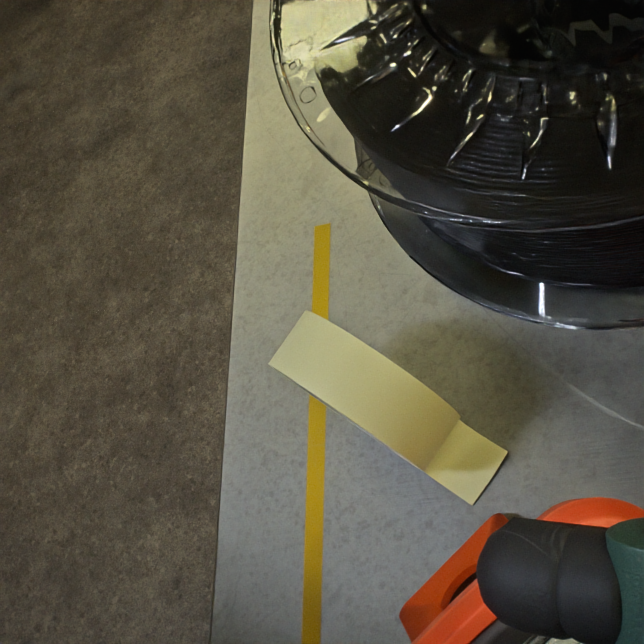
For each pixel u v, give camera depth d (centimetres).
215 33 162.2
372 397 28.1
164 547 129.4
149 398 139.7
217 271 143.1
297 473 34.0
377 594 31.1
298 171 39.0
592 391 30.6
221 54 159.7
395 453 32.5
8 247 164.4
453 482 31.3
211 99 156.9
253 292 37.7
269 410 35.4
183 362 139.5
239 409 36.0
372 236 36.3
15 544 140.3
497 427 31.5
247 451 35.2
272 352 36.3
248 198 39.6
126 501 134.8
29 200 166.6
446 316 33.8
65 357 149.6
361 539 32.1
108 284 151.4
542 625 10.5
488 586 10.7
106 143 163.6
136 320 146.2
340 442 33.7
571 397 30.8
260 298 37.5
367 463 33.0
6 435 148.8
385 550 31.6
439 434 29.4
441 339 33.5
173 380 139.1
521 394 31.6
